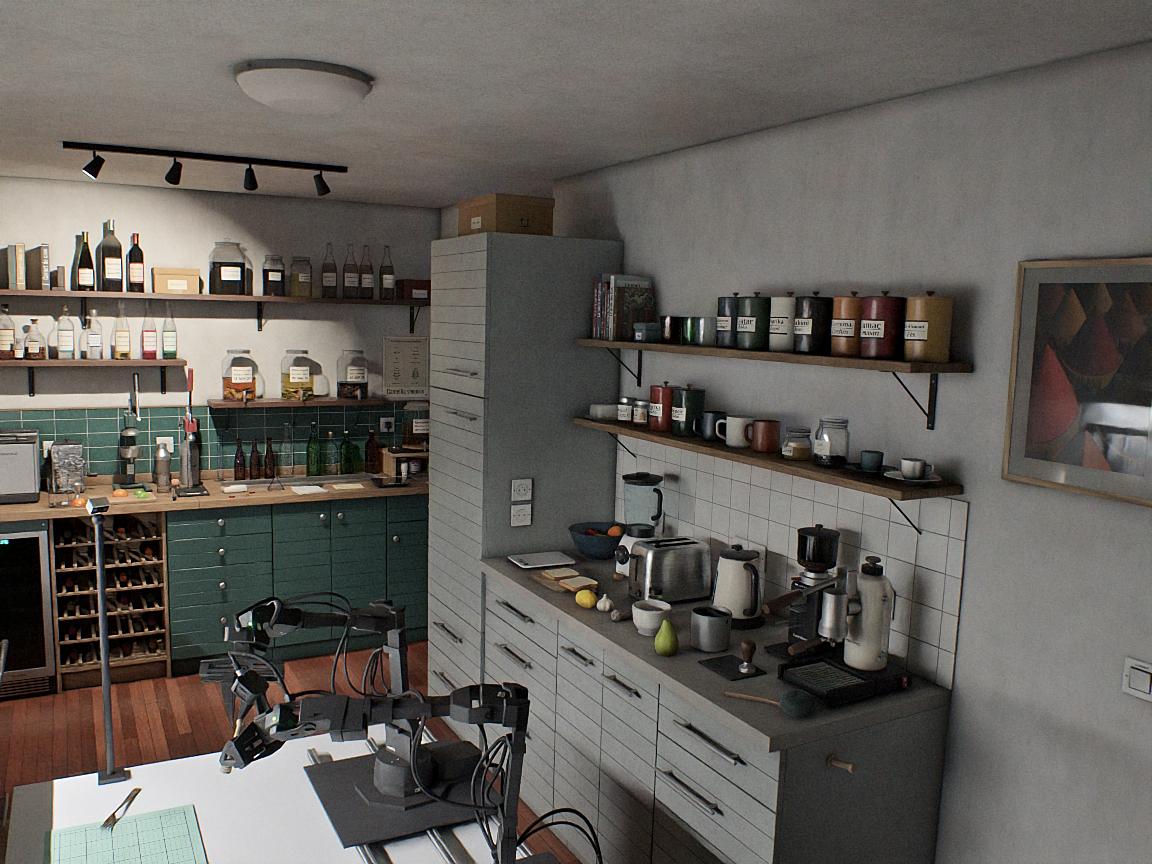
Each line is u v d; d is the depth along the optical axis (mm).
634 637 2747
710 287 3247
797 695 2238
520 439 3607
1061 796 2130
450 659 3938
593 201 3932
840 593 2331
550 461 3682
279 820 2022
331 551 4863
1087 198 2029
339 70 2315
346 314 5318
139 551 4615
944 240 2374
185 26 2006
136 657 4496
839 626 2332
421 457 5591
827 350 2586
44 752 3748
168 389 4909
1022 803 2222
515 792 1592
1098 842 2050
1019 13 1764
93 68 2373
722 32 1968
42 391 4621
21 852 1851
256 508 4649
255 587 4694
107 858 1843
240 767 1570
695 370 3342
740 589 2841
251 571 4674
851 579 2345
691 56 2158
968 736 2358
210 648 4622
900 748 2329
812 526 2831
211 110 2876
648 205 3568
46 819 1979
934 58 2095
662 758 2559
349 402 5152
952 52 2042
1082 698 2080
